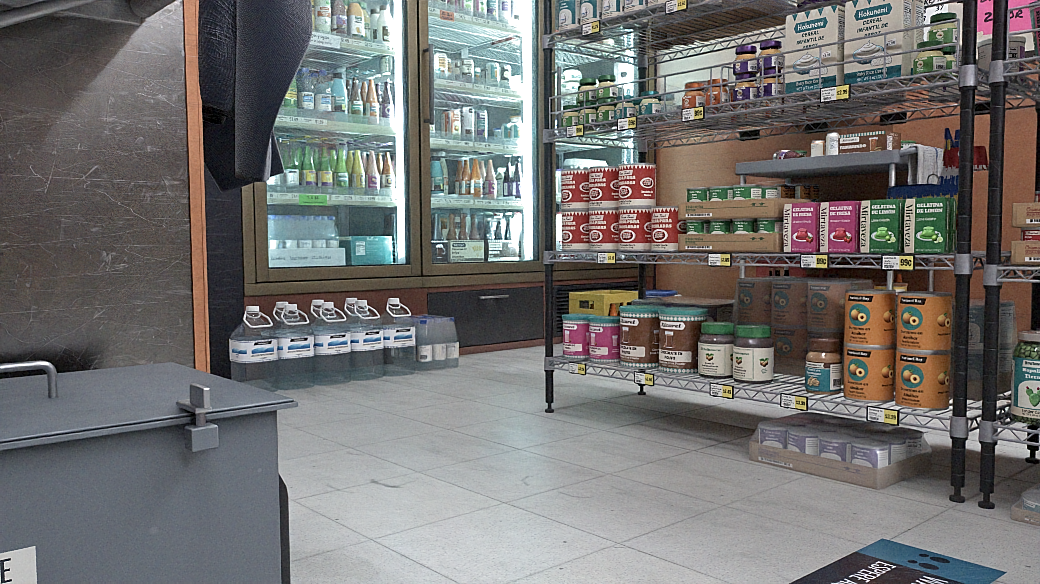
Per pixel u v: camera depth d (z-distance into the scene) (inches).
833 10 71.96
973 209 135.70
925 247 66.56
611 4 90.30
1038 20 60.74
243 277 123.49
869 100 80.01
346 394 113.04
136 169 53.61
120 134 52.89
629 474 73.62
